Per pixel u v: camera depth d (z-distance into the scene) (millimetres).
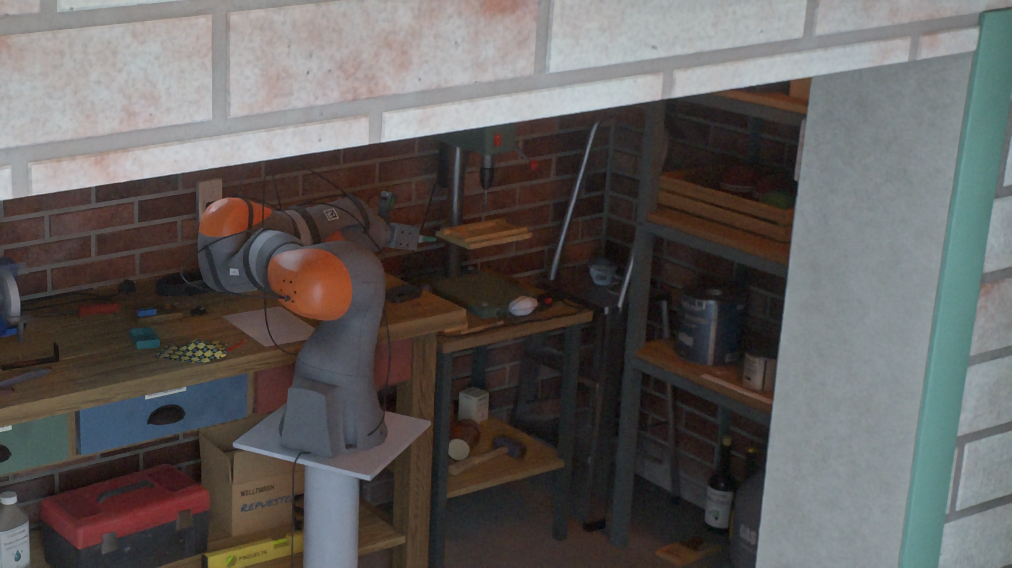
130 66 912
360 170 4474
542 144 4764
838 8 1172
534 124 4729
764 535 1527
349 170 4456
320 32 967
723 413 4622
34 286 4084
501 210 4770
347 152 4434
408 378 4013
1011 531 1459
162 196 4198
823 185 1401
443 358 4220
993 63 1265
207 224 3697
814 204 1413
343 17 972
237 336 3809
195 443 4463
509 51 1040
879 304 1370
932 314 1327
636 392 4430
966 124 1273
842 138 1376
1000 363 1384
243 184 4307
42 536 4190
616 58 1085
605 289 4690
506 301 4398
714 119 4517
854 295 1391
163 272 4265
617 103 1096
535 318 4350
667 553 4517
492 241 4381
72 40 890
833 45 1183
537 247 4869
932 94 1295
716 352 4245
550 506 4828
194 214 4261
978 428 1394
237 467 4102
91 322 3922
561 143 4798
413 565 4189
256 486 4153
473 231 4464
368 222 3908
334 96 985
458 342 4200
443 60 1017
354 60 984
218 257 3682
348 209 3896
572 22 1058
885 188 1347
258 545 4016
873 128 1348
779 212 3937
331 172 4428
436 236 4669
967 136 1275
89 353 3721
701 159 4584
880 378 1382
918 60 1301
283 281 3339
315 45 968
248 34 944
